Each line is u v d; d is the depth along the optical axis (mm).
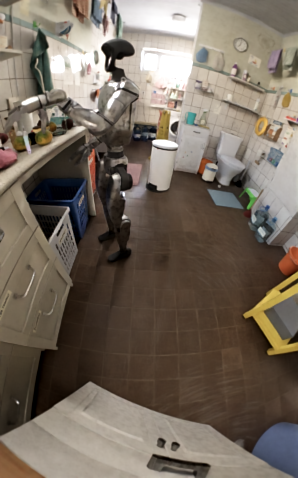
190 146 2119
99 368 692
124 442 218
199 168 2495
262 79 1374
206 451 226
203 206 1859
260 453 262
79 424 229
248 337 869
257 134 1885
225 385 655
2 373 324
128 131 608
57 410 243
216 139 2261
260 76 1347
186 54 2171
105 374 674
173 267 1229
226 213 1831
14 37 325
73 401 337
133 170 2298
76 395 392
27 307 487
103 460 128
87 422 254
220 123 2045
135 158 2673
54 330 690
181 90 2836
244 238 1561
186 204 1838
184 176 2372
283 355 749
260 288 1152
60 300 795
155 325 912
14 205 411
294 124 1205
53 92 319
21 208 442
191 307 1016
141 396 610
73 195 1330
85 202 1342
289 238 1442
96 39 1227
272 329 772
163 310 986
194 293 1091
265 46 969
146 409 543
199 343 847
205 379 688
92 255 1214
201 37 1087
